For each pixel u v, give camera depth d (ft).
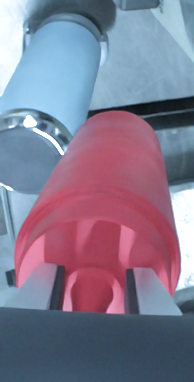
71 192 0.542
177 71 2.297
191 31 1.366
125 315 0.218
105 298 0.481
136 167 0.644
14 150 1.408
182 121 2.417
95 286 0.486
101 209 0.510
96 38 1.883
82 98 1.582
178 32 1.561
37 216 0.546
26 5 1.938
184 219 2.669
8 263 6.833
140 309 0.402
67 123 1.434
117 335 0.197
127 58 2.198
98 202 0.528
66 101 1.487
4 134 1.382
